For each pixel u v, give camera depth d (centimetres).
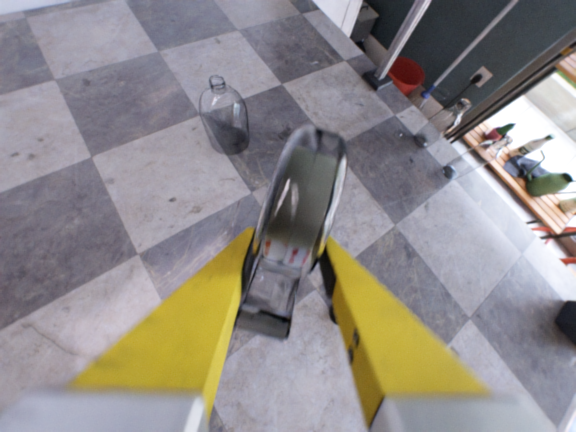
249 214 36.8
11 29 42.3
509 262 41.5
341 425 28.7
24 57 40.5
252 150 41.2
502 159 124.3
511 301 38.7
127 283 30.5
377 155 45.5
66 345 27.1
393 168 44.9
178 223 34.5
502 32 111.7
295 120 45.3
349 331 5.5
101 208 33.4
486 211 44.9
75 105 38.7
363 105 49.9
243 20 53.7
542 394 34.0
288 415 28.2
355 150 45.0
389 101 51.7
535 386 34.3
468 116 149.1
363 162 44.3
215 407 27.3
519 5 102.5
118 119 39.1
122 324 28.8
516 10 104.1
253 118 43.8
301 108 46.7
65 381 25.9
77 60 42.1
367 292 6.3
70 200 33.1
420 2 37.8
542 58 108.6
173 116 41.1
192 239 33.9
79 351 27.1
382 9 154.8
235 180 38.5
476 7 115.0
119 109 39.8
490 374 33.8
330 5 97.8
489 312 37.4
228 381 28.5
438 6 128.0
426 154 47.7
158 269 31.8
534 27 102.1
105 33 45.5
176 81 44.0
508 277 40.3
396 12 148.3
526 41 106.4
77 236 31.6
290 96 47.4
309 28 56.7
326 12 99.7
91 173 35.0
